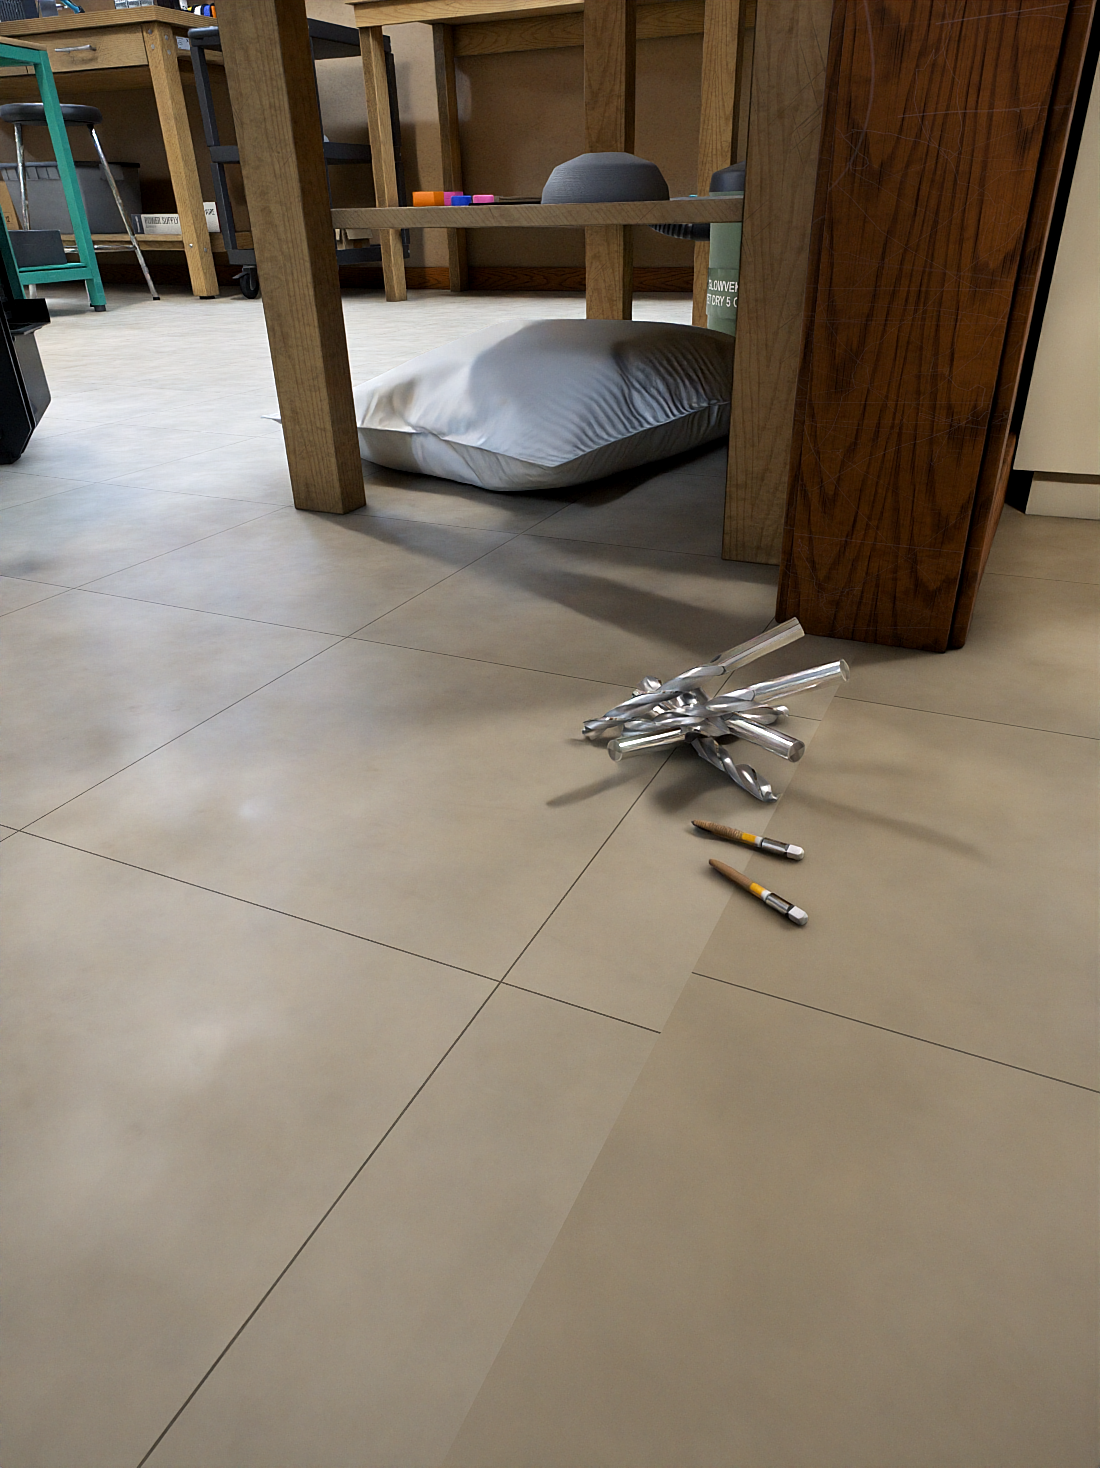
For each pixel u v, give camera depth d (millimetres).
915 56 590
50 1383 293
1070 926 461
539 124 3683
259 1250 327
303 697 697
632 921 470
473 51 3644
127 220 3738
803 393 710
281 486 1236
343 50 3611
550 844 529
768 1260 320
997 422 666
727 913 474
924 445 680
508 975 439
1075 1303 306
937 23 579
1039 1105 371
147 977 445
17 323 1449
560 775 593
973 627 780
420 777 595
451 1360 295
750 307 833
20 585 923
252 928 473
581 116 3609
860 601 747
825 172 645
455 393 1165
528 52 3593
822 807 555
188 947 462
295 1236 331
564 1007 421
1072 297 933
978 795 562
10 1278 322
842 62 606
